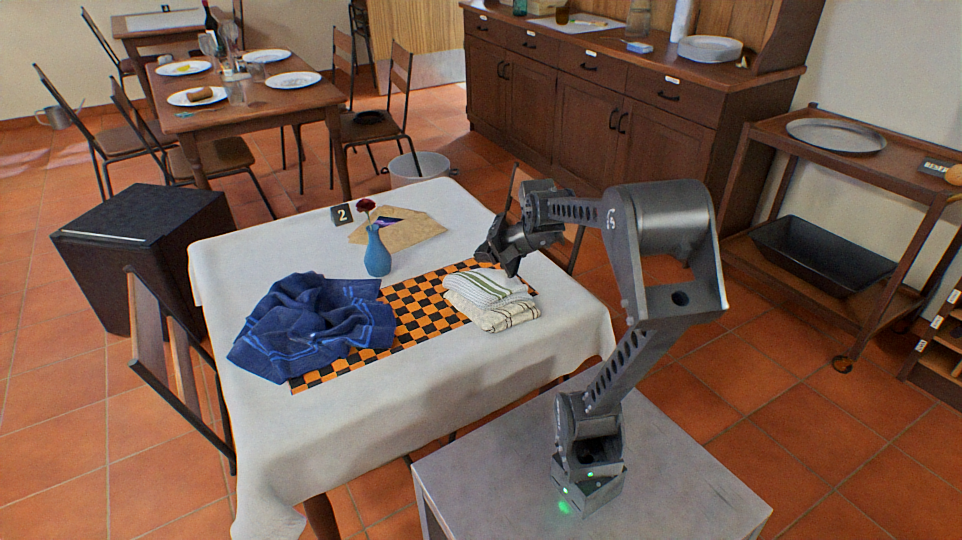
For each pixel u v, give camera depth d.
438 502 0.836
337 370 1.071
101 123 4.314
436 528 0.976
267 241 1.466
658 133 2.454
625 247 0.469
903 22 1.932
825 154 1.841
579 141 2.972
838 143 1.969
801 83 2.312
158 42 3.795
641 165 2.614
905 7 1.913
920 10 1.878
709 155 2.239
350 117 3.041
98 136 2.837
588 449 0.820
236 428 0.957
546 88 3.083
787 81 2.261
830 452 1.767
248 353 1.081
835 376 2.041
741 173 2.442
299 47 5.012
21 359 2.144
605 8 3.118
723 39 2.377
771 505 1.618
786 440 1.807
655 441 0.925
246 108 2.364
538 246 0.956
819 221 2.438
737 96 2.131
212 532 1.562
